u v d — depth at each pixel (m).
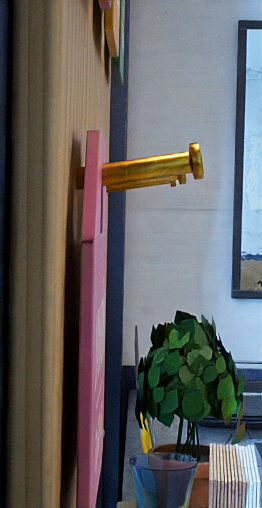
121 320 2.664
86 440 0.339
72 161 0.364
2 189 0.301
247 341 2.804
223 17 2.760
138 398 1.384
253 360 2.806
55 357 0.311
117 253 2.655
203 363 1.346
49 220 0.306
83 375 0.338
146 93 2.772
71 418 0.391
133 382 2.808
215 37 2.763
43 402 0.308
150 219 2.790
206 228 2.789
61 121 0.311
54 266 0.308
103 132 0.650
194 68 2.768
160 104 2.773
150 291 2.800
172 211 2.788
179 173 0.387
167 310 2.802
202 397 1.336
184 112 2.774
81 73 0.406
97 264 0.359
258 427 2.335
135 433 2.266
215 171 2.781
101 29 0.585
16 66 0.304
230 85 2.769
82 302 0.337
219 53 2.765
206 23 2.761
